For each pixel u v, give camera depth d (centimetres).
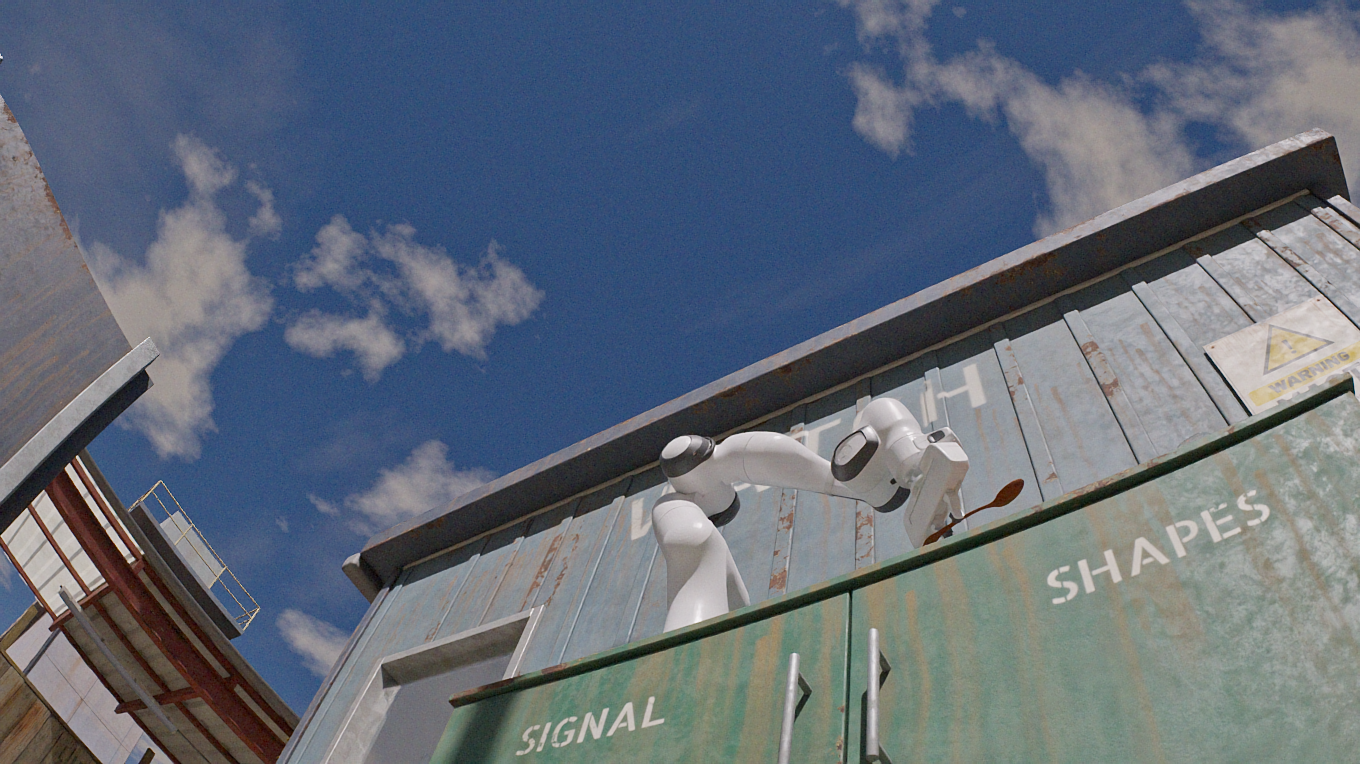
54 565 513.7
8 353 140.2
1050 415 177.0
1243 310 166.1
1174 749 60.0
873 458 150.2
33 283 151.2
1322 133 183.2
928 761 74.1
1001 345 212.0
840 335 239.3
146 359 179.4
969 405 198.1
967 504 167.8
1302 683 56.3
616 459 266.7
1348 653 55.0
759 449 169.5
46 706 511.0
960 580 92.8
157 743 614.2
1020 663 78.0
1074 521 90.2
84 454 405.4
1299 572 65.5
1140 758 61.4
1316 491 71.3
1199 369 158.8
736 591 150.0
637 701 104.5
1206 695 62.2
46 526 485.4
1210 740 58.4
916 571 98.2
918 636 89.0
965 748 73.1
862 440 151.3
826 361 239.7
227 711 467.5
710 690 99.3
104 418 166.9
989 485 168.9
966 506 167.4
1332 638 57.4
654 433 259.8
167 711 572.6
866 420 155.2
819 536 186.2
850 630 96.8
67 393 156.8
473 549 284.5
